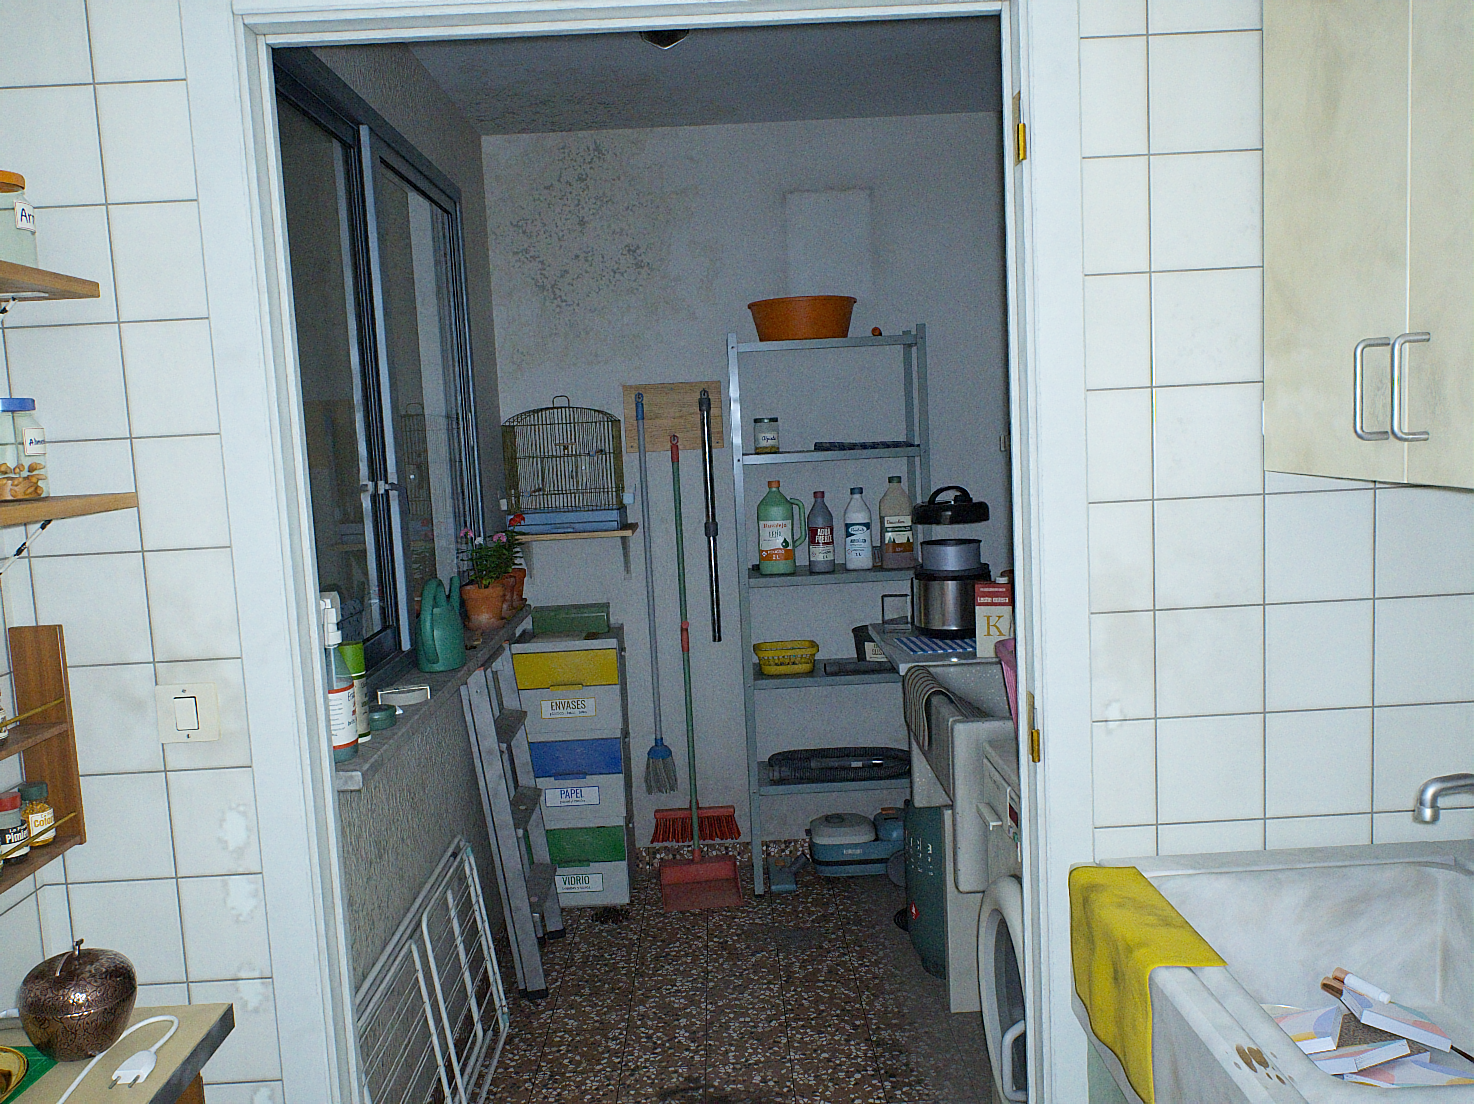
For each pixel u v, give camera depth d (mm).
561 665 3748
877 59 3267
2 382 1589
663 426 3973
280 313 1628
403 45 2916
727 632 4073
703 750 4116
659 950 3510
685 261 3938
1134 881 1583
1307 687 1665
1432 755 1678
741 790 4133
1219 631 1654
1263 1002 1589
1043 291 1587
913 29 3027
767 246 3937
